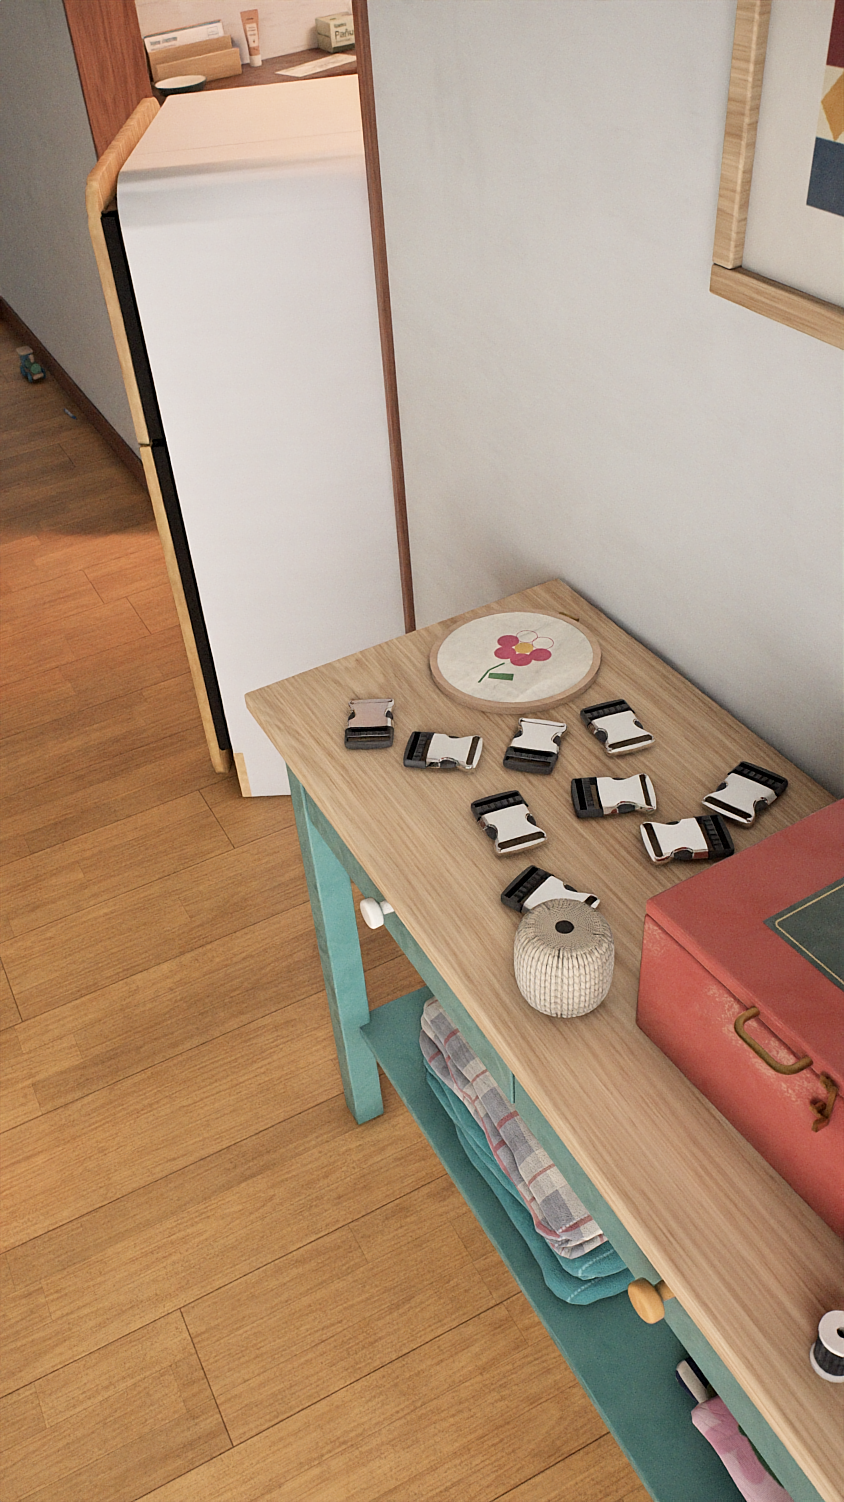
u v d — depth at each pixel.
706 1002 0.820
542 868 1.064
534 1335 1.513
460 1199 1.661
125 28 2.452
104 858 2.253
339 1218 1.660
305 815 1.361
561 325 1.246
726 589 1.155
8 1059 1.927
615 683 1.249
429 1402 1.467
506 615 1.348
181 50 3.163
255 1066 1.864
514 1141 1.298
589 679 1.244
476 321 1.400
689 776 1.132
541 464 1.384
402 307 1.558
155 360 1.769
